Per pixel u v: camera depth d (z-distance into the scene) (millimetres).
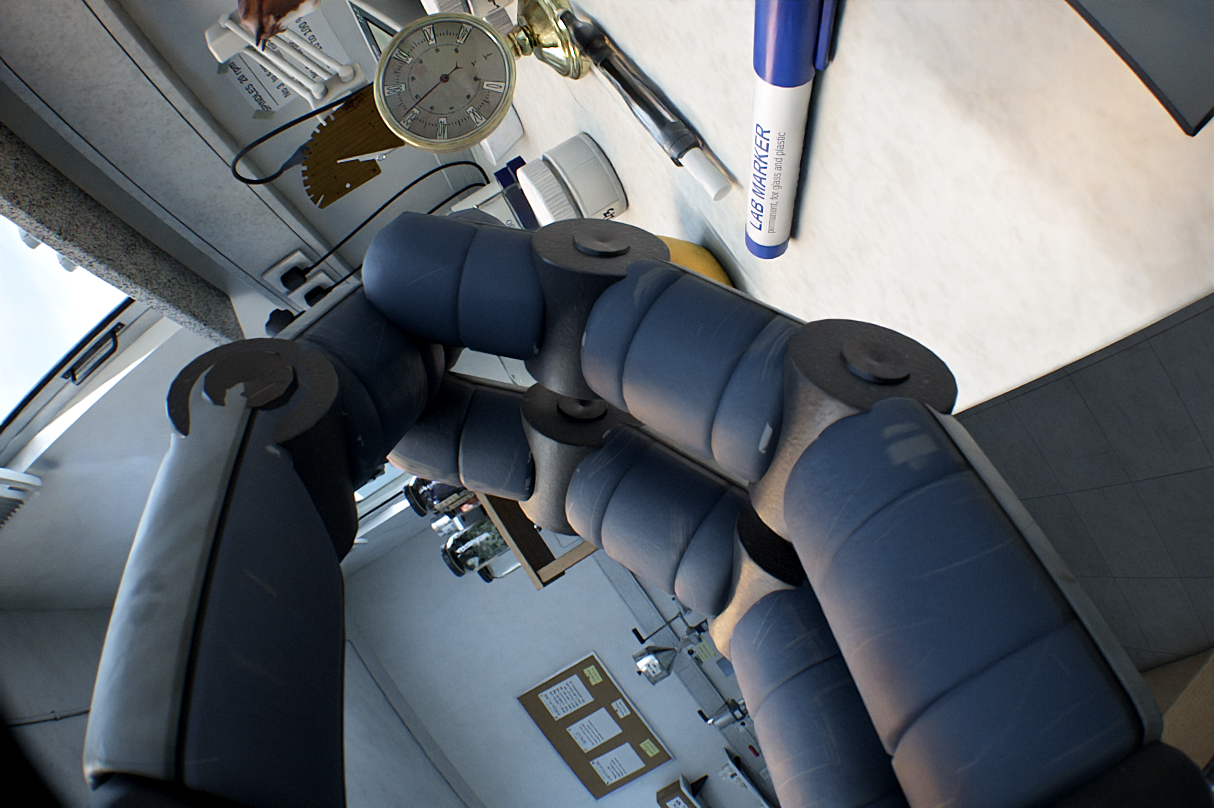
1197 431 1172
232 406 60
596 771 4019
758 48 163
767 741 63
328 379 68
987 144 134
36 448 1008
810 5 145
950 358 197
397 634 4220
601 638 4298
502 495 95
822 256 238
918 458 55
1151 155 96
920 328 204
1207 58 64
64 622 1576
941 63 132
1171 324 1130
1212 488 1181
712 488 84
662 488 84
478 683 4164
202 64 701
